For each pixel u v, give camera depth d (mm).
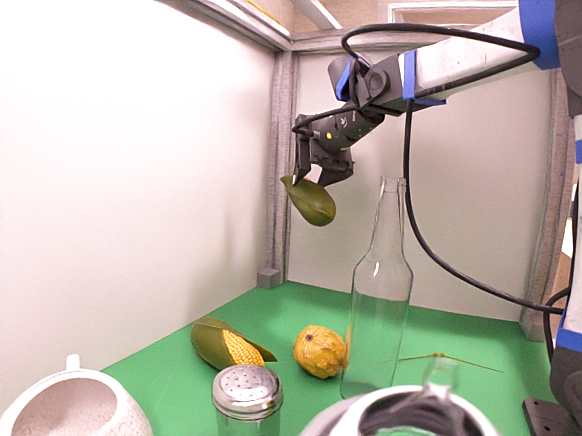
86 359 332
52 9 247
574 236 250
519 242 520
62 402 244
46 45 249
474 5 1371
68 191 305
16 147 242
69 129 294
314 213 529
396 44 546
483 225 550
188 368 394
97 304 351
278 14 1695
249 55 573
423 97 357
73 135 300
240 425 234
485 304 561
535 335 452
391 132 607
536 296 480
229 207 586
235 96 557
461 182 559
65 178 299
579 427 208
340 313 592
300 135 521
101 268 355
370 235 653
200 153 498
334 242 691
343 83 431
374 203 641
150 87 388
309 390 371
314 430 115
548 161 471
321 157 511
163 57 396
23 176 253
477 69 278
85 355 331
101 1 290
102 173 344
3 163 233
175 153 450
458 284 583
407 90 338
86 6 276
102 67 315
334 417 123
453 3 1414
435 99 363
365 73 425
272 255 724
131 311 402
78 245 323
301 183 575
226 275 600
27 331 263
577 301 207
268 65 637
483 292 561
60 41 261
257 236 686
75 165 309
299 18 1833
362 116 425
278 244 708
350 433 94
